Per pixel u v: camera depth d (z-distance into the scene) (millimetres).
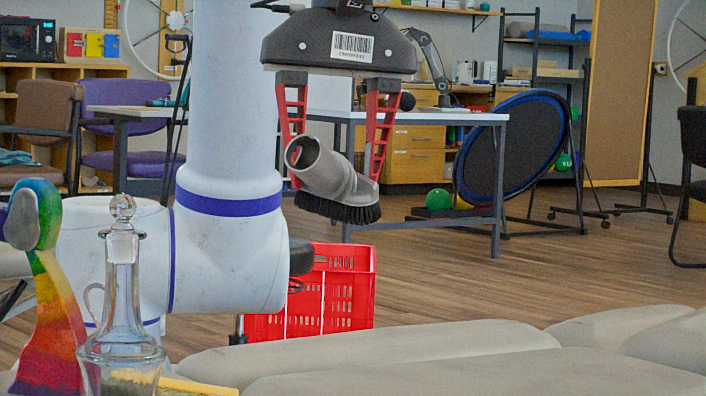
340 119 6298
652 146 11128
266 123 1903
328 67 1155
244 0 1821
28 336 4538
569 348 1745
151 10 9144
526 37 11055
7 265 2678
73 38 8408
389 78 1159
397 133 9894
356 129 10203
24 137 6095
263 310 1997
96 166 6721
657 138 11083
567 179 11901
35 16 8618
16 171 5708
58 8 8713
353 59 1146
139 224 1917
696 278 6521
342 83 6250
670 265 6938
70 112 5825
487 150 7976
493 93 10418
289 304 4005
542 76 10944
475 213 8465
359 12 1140
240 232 1923
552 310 5491
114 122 6310
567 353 1710
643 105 8931
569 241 7755
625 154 8896
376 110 1158
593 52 8528
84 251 1903
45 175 5776
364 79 7525
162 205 2051
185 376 1612
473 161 7974
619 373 1598
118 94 6942
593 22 8512
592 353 1717
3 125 5583
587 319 1979
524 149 8164
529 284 6136
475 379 1537
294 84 1137
